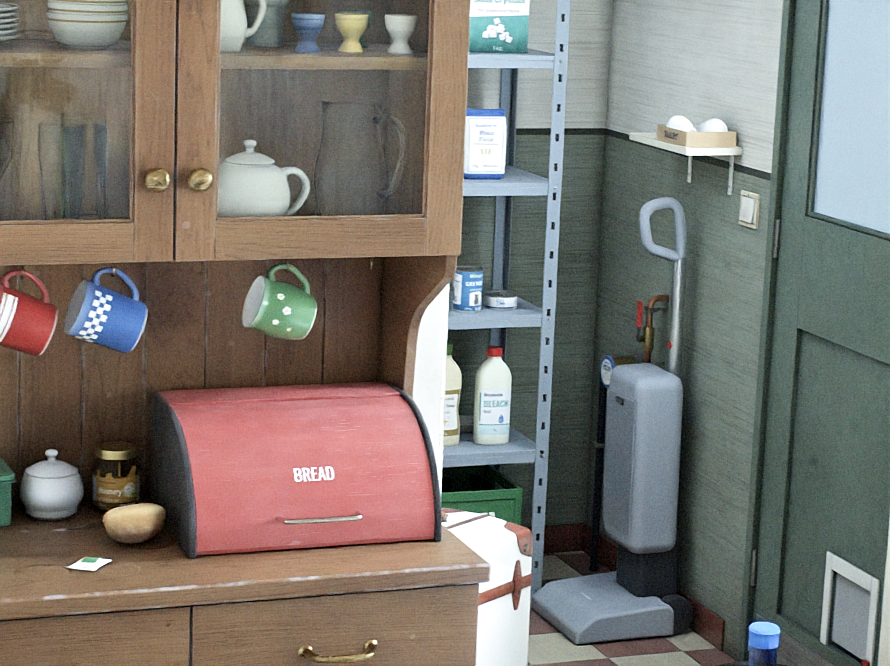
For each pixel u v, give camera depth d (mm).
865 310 4685
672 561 5467
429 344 3480
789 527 5057
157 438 3228
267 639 3008
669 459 5376
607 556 5958
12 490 3283
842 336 4779
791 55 4951
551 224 5499
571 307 5965
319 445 3159
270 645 3011
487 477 5881
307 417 3197
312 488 3124
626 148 5772
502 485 5770
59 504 3197
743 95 5148
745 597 5215
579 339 5993
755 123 5097
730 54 5203
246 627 2993
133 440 3333
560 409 6017
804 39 4892
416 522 3172
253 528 3088
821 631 4917
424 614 3083
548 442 5621
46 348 3257
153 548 3101
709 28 5301
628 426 5371
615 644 5361
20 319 2994
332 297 3397
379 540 3160
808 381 4951
